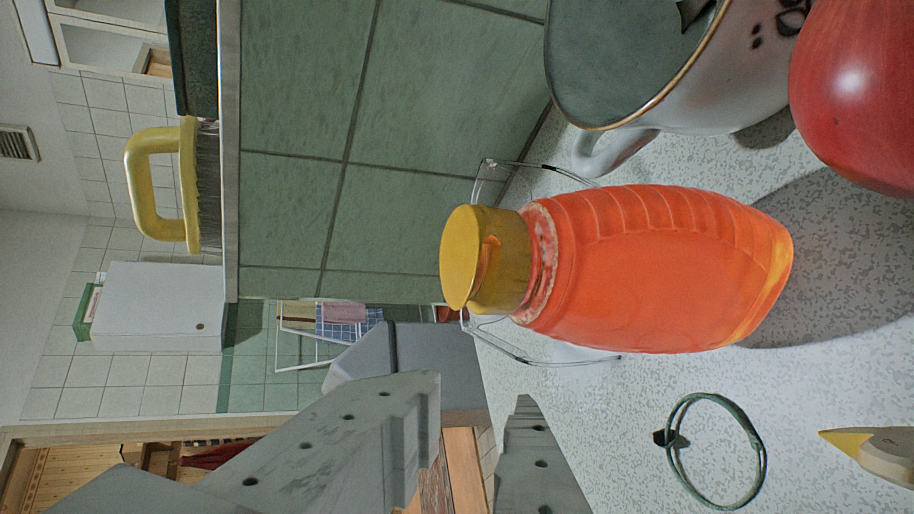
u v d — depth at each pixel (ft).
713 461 0.823
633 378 1.011
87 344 7.696
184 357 8.018
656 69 0.956
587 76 0.914
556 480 0.237
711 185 0.863
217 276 8.445
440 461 10.500
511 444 0.265
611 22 0.946
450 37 1.192
